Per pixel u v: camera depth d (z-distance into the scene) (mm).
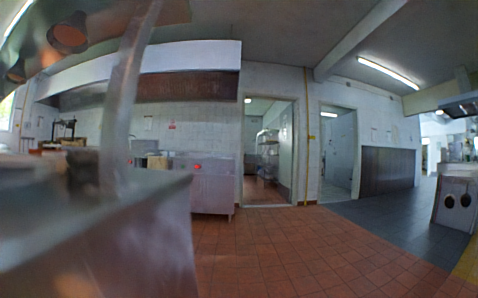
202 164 2048
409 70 2024
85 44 262
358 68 2633
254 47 2495
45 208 74
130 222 169
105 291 90
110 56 1700
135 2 252
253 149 7585
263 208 2817
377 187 3109
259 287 906
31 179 80
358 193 3066
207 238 1643
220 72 2513
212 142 2846
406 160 3244
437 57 1218
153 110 2769
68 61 1765
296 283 920
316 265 1114
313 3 1360
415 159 3298
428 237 906
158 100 2655
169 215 339
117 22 302
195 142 2821
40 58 243
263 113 7196
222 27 1975
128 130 225
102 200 149
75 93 2284
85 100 2438
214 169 2059
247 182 5585
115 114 194
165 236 301
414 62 1718
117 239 144
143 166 2231
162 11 316
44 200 86
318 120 3021
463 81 951
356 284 755
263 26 1939
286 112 3514
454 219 768
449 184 984
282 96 2965
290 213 2530
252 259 1282
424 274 488
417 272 558
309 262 1175
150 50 1760
